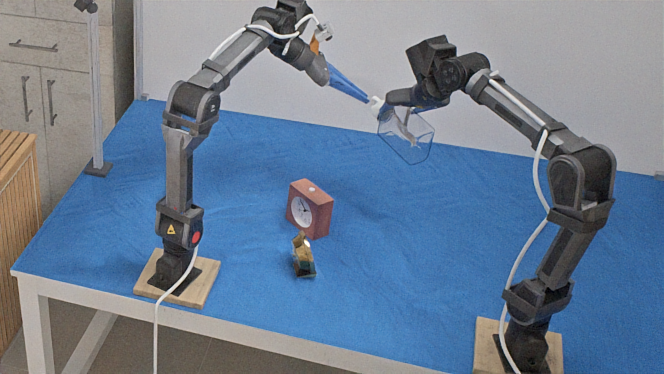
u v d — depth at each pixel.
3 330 2.648
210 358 2.656
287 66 2.268
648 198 1.994
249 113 2.394
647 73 1.940
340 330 1.689
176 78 2.419
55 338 2.758
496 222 1.946
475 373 1.577
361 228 1.951
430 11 2.045
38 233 1.990
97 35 1.969
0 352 2.659
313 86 2.273
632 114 2.004
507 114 1.438
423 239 1.908
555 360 1.577
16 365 2.669
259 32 1.665
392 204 2.020
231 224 1.985
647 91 1.962
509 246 1.875
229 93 2.382
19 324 2.774
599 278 1.778
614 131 2.042
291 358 2.641
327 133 2.292
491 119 2.139
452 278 1.798
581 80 2.004
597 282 1.768
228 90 2.378
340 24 2.148
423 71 1.580
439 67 1.535
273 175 2.141
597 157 1.340
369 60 2.173
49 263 1.899
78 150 2.933
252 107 2.379
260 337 1.730
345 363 1.682
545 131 1.375
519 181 2.072
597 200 1.376
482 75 1.468
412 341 1.656
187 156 1.611
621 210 1.961
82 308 2.868
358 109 2.261
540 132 1.385
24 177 2.588
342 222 1.972
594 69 1.979
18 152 2.521
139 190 2.114
